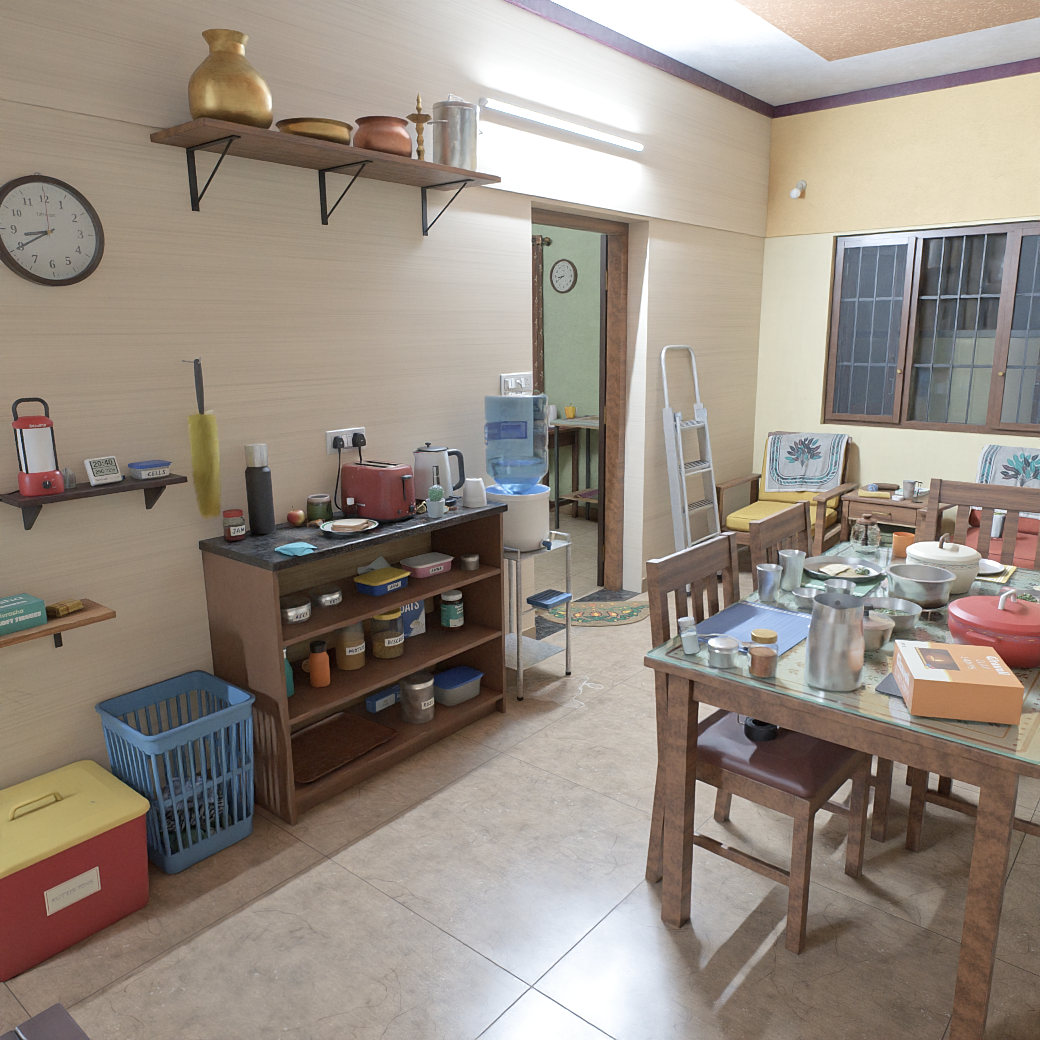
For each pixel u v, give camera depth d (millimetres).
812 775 2021
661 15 3749
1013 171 4570
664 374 4701
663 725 2232
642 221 4463
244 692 2537
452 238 3363
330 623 2665
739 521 5112
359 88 2909
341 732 3054
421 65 3106
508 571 3892
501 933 2160
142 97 2354
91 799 2223
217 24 2491
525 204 3673
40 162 2191
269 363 2797
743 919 2202
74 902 2109
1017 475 4622
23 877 1997
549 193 3768
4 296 2169
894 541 2853
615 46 3955
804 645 2087
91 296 2334
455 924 2194
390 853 2495
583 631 4310
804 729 1860
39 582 2330
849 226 5167
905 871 2389
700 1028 1861
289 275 2810
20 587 2294
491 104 3368
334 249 2935
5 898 1973
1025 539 4462
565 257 6584
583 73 3838
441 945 2120
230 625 2660
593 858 2462
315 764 2830
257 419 2791
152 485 2390
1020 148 4531
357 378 3090
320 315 2927
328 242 2912
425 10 3085
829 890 2312
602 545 4971
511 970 2035
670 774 2100
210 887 2350
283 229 2769
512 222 3624
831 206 5215
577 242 6487
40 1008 1934
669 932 2157
